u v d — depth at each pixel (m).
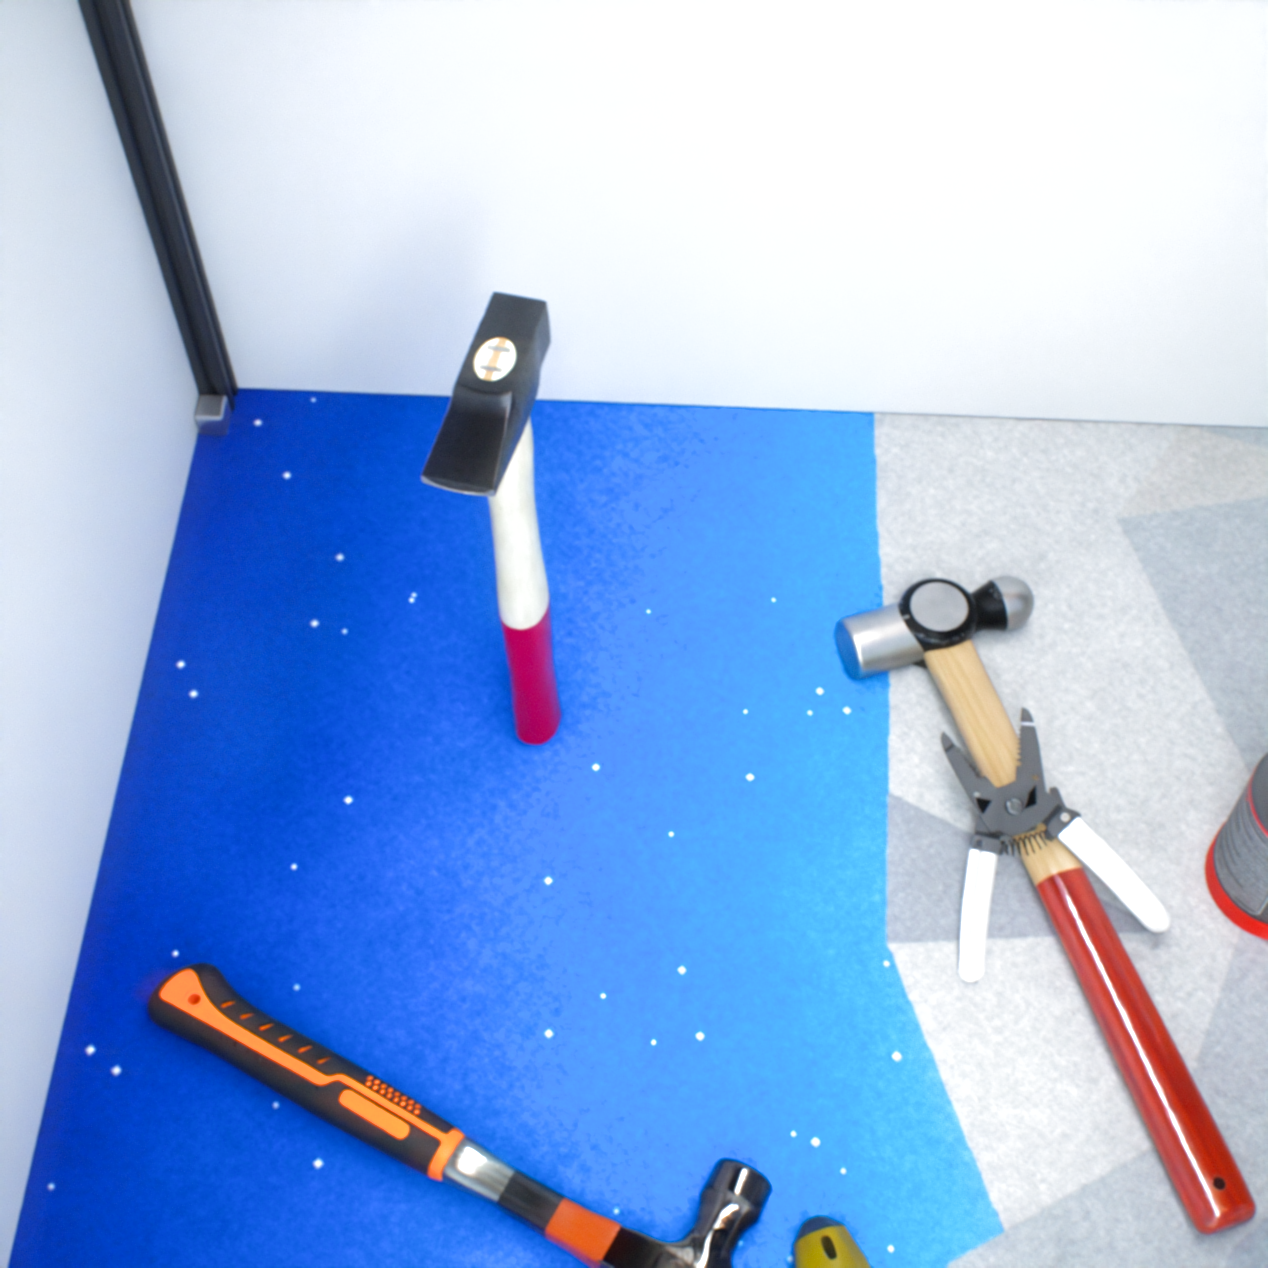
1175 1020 1.018
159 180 1.076
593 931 1.048
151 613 1.150
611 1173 0.976
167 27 1.010
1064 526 1.192
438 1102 0.996
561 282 1.156
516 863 1.070
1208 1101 0.994
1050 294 1.141
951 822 1.082
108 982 1.033
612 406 1.246
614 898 1.058
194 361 1.205
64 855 1.011
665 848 1.074
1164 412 1.226
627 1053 1.010
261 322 1.201
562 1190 0.971
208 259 1.156
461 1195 0.970
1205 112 1.020
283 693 1.131
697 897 1.058
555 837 1.079
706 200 1.093
